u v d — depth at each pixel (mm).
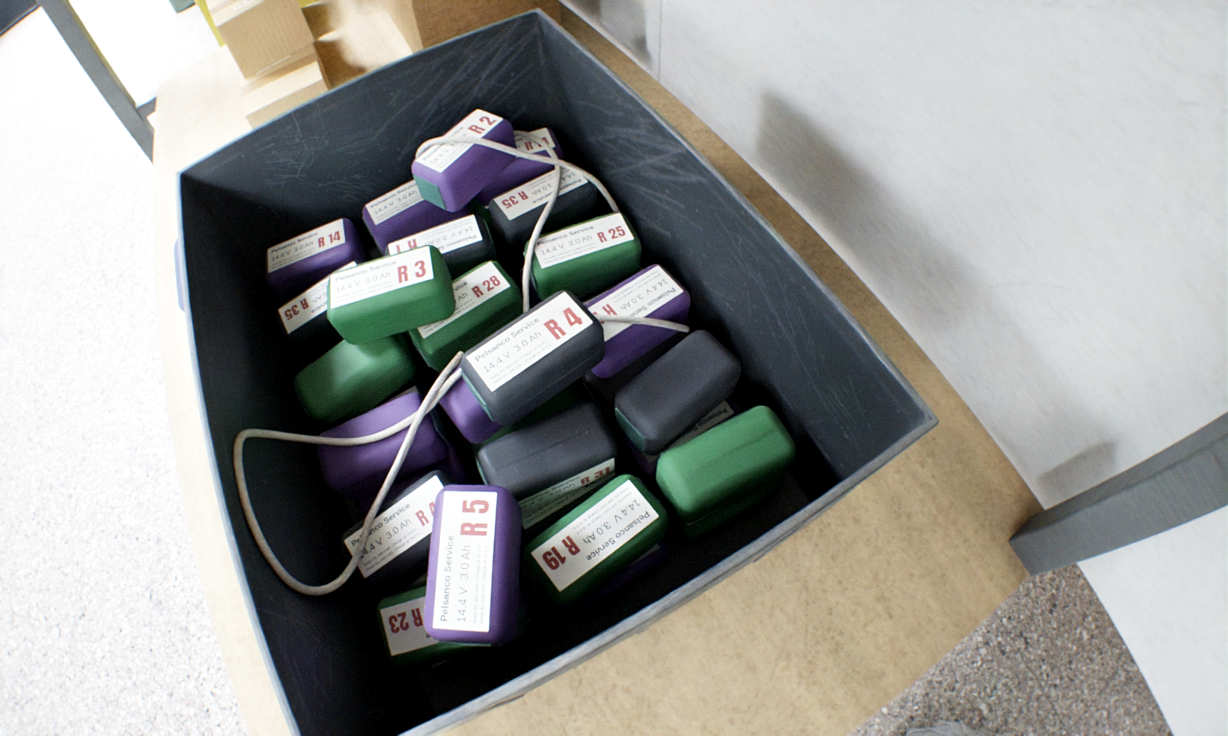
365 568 300
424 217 428
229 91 683
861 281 471
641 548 306
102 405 679
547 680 315
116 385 693
